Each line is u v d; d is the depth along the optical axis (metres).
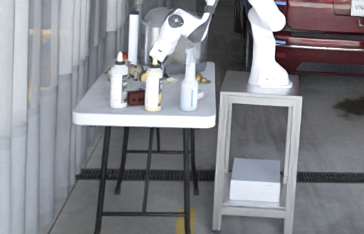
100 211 2.289
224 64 6.191
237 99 2.611
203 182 3.234
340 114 4.684
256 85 2.743
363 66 4.712
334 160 3.692
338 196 3.175
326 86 5.553
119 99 2.188
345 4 4.659
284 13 4.624
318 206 3.039
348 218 2.929
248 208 2.682
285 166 3.038
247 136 4.023
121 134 3.893
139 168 3.363
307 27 4.632
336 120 4.520
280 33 4.627
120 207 2.879
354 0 4.653
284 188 2.898
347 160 3.707
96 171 3.283
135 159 3.489
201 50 2.820
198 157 3.588
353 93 5.364
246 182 2.726
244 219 2.845
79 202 2.901
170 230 2.692
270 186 2.730
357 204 3.093
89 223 2.704
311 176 3.462
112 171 3.306
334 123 4.442
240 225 2.784
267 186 2.730
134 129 4.007
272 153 3.739
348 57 4.659
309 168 3.535
